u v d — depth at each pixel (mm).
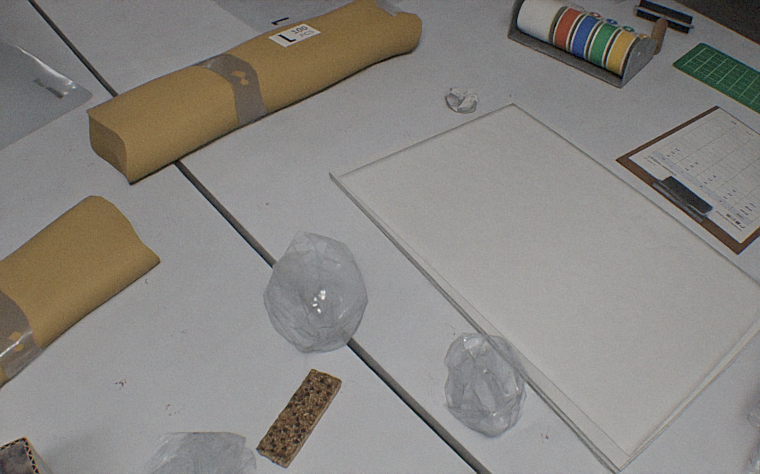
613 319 675
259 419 588
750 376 635
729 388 624
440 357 650
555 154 889
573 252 749
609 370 626
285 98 924
